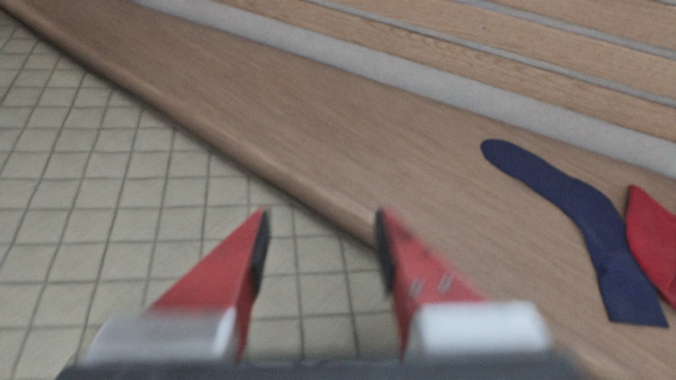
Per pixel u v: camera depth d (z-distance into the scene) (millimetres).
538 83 567
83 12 783
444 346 81
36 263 424
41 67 649
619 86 530
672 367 400
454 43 586
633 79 511
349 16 627
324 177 539
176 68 679
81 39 660
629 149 579
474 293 100
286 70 691
